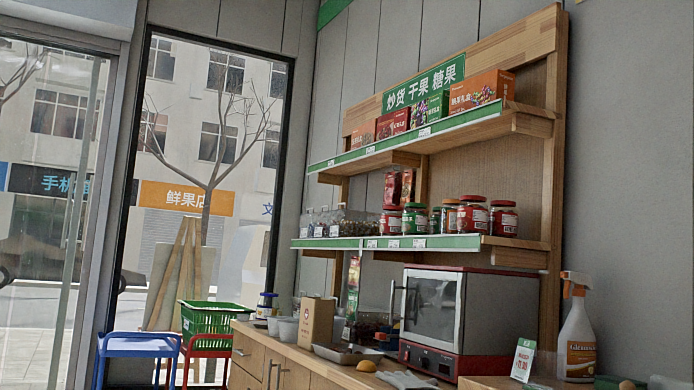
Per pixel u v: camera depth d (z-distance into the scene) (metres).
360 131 2.563
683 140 1.326
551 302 1.562
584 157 1.585
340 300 2.726
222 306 3.268
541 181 1.682
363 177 2.845
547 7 1.695
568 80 1.676
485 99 1.769
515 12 1.936
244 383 2.408
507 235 1.662
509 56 1.826
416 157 2.247
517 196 1.768
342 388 1.569
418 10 2.550
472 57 2.009
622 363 1.396
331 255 2.876
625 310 1.407
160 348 2.837
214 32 3.455
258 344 2.302
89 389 3.015
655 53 1.422
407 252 2.195
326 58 3.534
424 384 1.382
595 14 1.615
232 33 3.502
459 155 2.074
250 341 2.406
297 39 3.680
